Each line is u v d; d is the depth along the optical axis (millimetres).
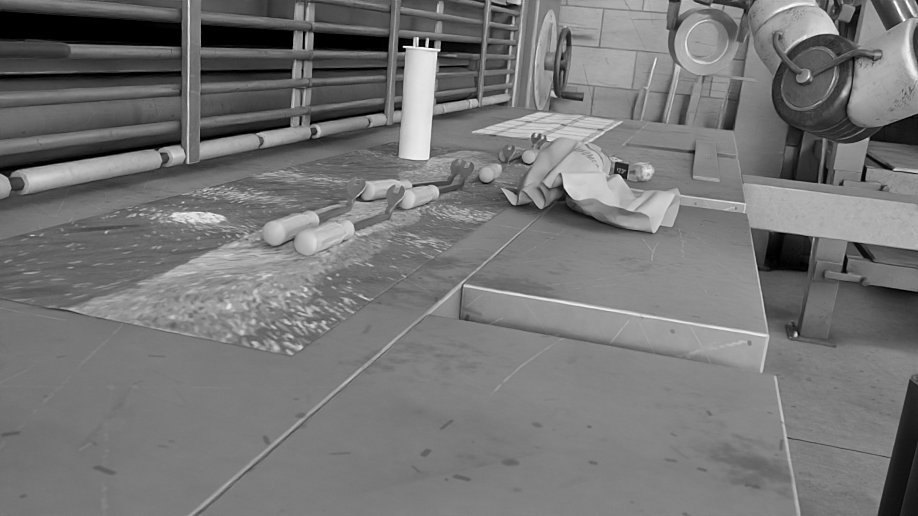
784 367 2988
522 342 530
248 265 640
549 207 980
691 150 1729
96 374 430
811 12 917
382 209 882
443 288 628
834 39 861
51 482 330
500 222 874
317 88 1491
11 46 633
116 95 825
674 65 4560
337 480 350
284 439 381
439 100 2204
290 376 448
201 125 970
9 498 317
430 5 1868
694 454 401
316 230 676
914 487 1613
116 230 707
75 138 781
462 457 378
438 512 333
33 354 448
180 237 703
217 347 479
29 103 723
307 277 623
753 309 645
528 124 1920
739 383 494
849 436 2470
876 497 2128
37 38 1171
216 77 1226
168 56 894
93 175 802
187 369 446
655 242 845
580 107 4749
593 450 396
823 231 1306
